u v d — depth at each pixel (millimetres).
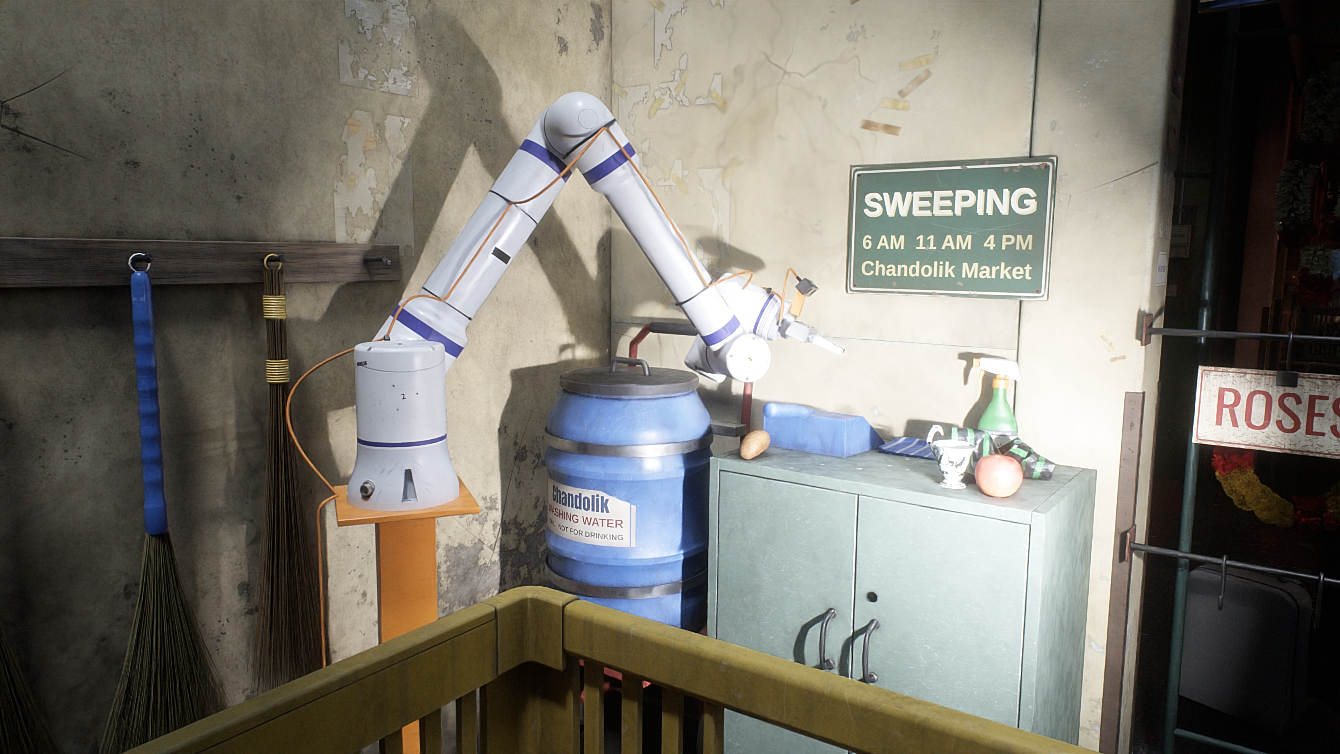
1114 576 1919
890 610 1771
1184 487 2076
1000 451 1890
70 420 1537
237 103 1718
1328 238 1910
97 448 1574
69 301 1520
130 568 1635
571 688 442
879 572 1777
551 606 433
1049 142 1913
